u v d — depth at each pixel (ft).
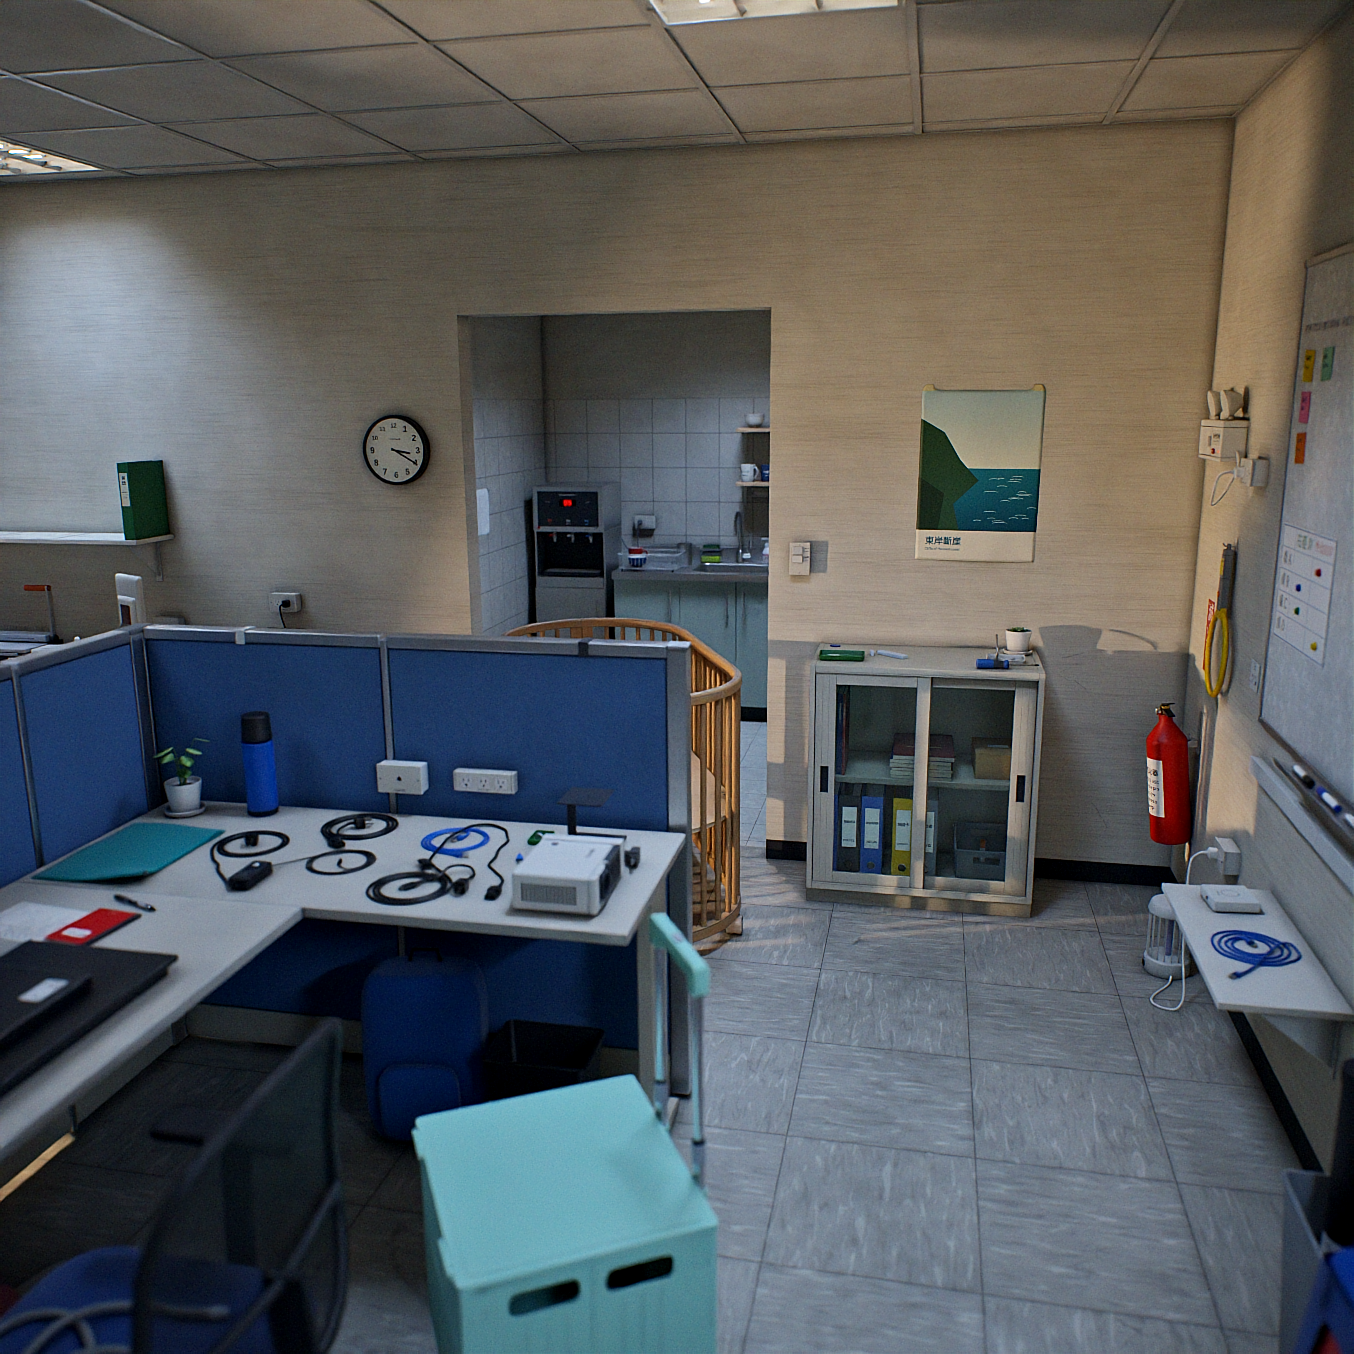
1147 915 13.567
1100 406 13.366
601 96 11.425
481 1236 5.941
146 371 15.767
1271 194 10.999
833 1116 9.786
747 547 22.877
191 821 9.795
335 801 10.147
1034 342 13.369
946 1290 7.855
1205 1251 8.196
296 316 15.158
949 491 13.896
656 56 10.186
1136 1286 7.877
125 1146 9.465
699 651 14.407
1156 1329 7.510
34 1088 5.952
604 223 14.094
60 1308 5.737
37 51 9.896
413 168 14.437
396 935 10.306
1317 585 9.138
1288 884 9.711
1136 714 14.001
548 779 9.680
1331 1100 8.533
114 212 15.382
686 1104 9.971
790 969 12.340
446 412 15.007
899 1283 7.921
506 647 9.504
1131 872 14.404
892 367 13.750
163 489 16.004
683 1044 9.928
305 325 15.158
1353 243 8.606
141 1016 6.650
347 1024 10.613
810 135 13.212
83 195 15.423
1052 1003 11.597
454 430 15.036
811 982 12.059
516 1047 9.451
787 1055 10.709
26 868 8.968
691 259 13.970
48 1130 9.308
